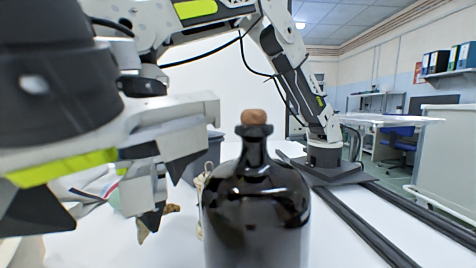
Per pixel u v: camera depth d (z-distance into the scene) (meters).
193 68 0.789
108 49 0.074
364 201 0.319
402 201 0.288
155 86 0.175
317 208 0.301
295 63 0.289
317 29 3.191
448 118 1.155
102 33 0.140
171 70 0.775
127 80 0.151
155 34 0.162
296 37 0.275
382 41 2.907
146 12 0.155
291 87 0.343
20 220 0.084
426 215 0.253
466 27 1.883
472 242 0.206
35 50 0.052
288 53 0.276
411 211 0.276
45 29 0.052
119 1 0.144
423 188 1.329
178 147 0.115
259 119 0.122
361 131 1.116
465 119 1.065
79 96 0.066
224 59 0.804
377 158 2.589
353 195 0.341
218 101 0.124
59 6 0.055
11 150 0.060
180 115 0.113
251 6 0.220
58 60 0.054
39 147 0.063
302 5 2.419
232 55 0.806
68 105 0.064
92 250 0.220
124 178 0.118
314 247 0.218
